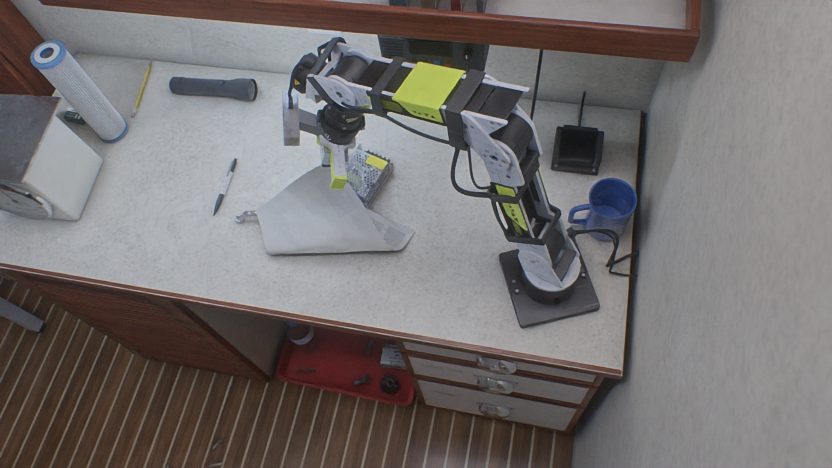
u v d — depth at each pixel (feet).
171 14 3.253
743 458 1.727
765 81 1.989
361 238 3.907
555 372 4.017
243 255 4.129
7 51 4.716
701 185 2.596
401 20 2.956
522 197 3.259
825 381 1.335
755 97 2.064
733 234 2.089
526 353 3.665
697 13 2.737
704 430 2.100
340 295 3.938
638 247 3.911
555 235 3.401
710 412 2.064
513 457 5.837
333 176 3.390
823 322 1.381
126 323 5.345
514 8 3.005
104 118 4.443
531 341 3.693
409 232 4.078
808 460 1.360
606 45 2.833
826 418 1.309
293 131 3.299
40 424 6.413
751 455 1.674
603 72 4.093
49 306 6.997
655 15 2.902
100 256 4.231
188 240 4.220
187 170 4.473
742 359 1.842
